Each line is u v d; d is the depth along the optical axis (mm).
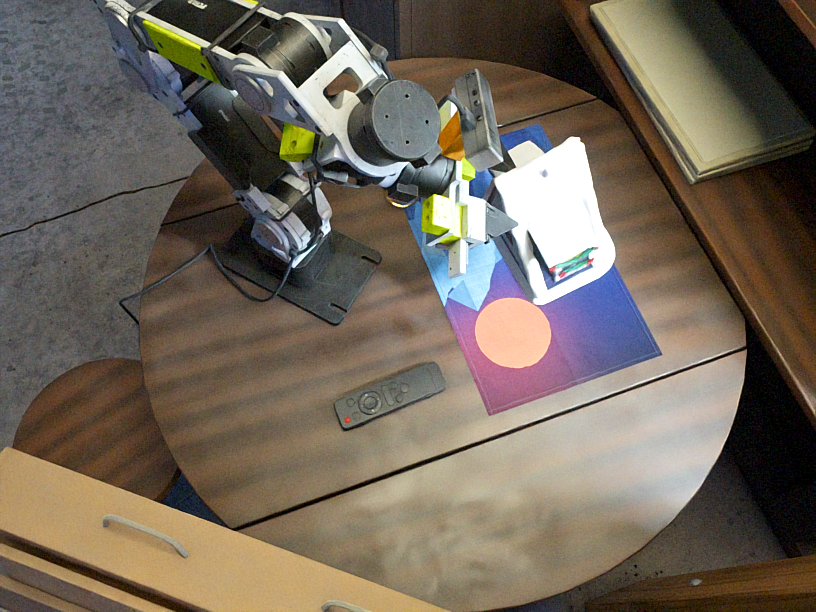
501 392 910
